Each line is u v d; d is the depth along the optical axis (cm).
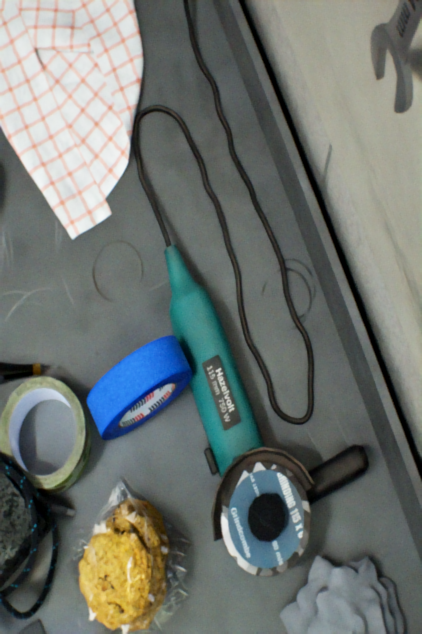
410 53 67.7
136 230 118.5
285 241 118.0
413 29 56.6
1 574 101.9
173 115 121.0
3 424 108.0
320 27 87.0
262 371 114.1
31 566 102.8
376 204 88.1
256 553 102.6
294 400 113.9
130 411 110.7
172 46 123.7
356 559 110.0
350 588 104.8
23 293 116.9
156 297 116.7
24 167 120.4
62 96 122.2
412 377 99.5
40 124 121.2
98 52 121.6
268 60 116.9
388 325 102.3
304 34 92.9
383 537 110.5
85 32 123.0
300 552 102.6
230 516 103.4
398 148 77.1
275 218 118.6
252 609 108.9
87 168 119.9
